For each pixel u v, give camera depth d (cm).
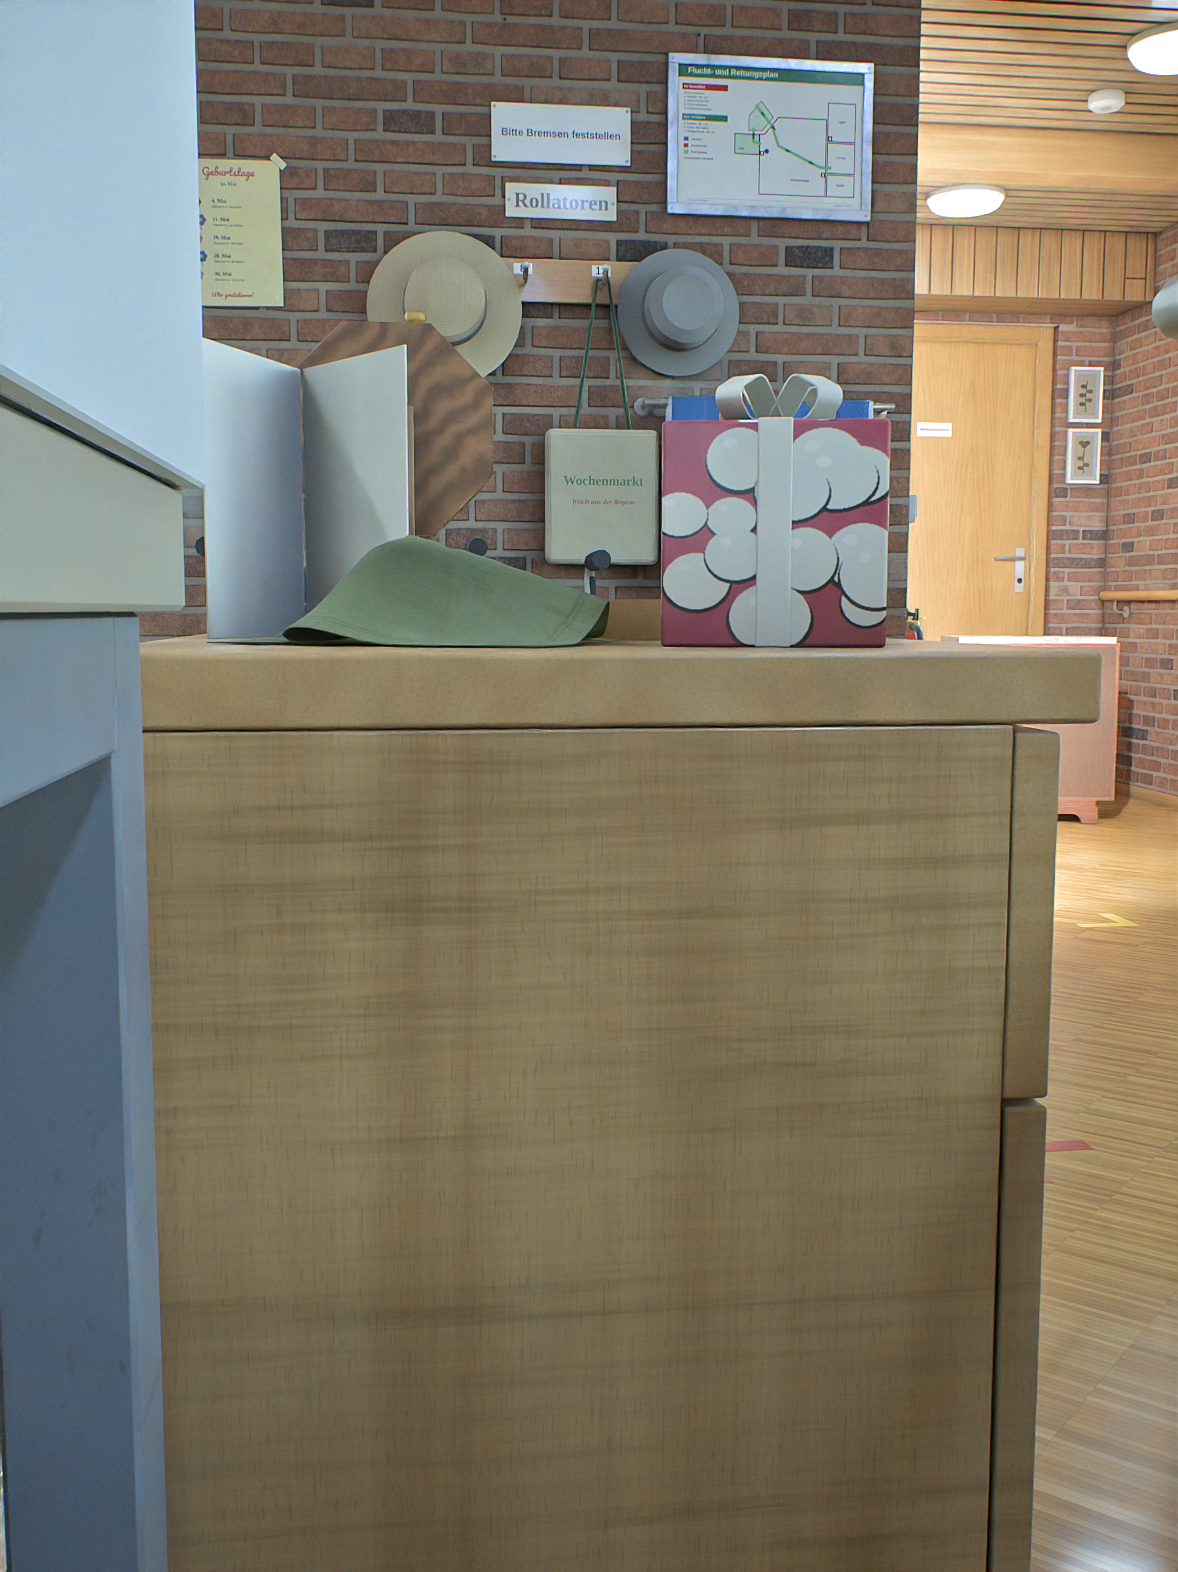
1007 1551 61.1
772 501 60.1
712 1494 58.8
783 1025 57.1
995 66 443.5
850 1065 57.6
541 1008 55.8
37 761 27.8
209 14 313.1
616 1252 57.2
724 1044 56.9
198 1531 56.2
